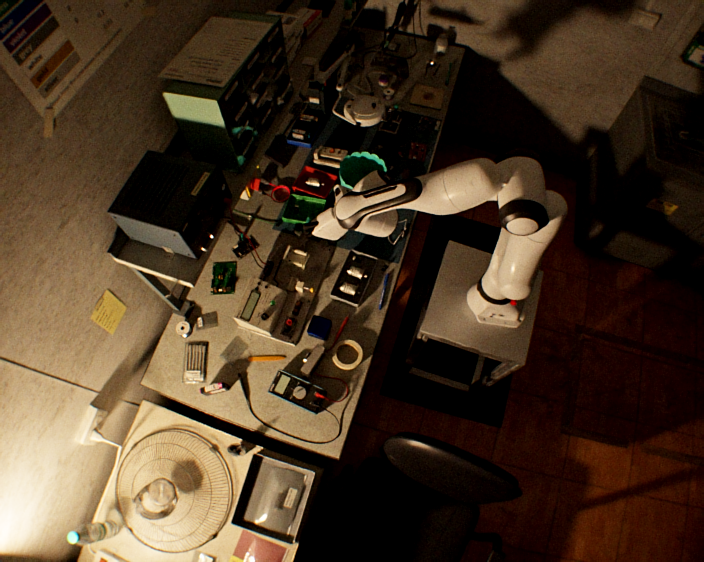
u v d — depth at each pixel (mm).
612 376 2199
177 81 1011
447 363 2238
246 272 1574
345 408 1371
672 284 2442
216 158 1206
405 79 2027
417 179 972
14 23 616
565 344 2281
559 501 1927
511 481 1116
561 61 2055
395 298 2395
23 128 724
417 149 1823
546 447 2046
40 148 782
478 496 1294
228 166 1227
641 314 2356
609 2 1674
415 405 2147
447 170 947
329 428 1343
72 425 1111
